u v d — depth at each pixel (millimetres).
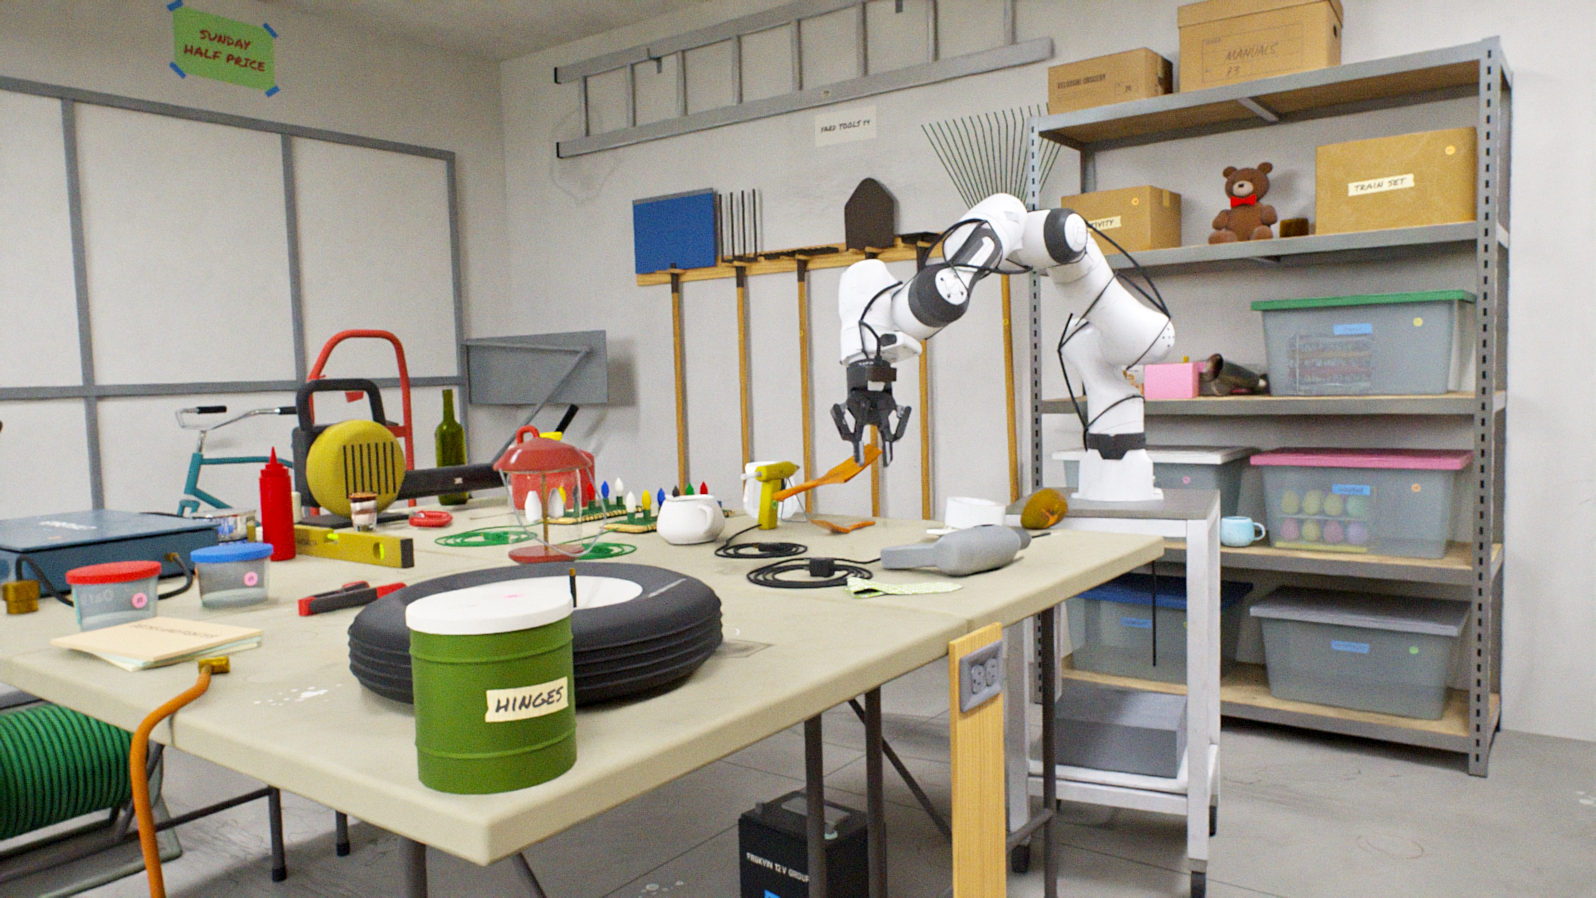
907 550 1724
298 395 2459
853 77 4209
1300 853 2367
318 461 2448
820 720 1484
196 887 2364
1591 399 2931
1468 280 3075
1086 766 2297
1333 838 2436
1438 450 3022
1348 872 2274
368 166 4811
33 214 3799
